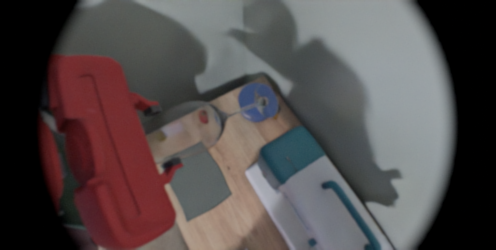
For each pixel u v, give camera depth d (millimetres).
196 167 629
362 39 333
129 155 169
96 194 123
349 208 274
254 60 839
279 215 498
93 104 157
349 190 326
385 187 462
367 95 389
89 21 437
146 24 547
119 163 160
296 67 579
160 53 663
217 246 528
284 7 484
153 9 521
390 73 315
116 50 557
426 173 326
